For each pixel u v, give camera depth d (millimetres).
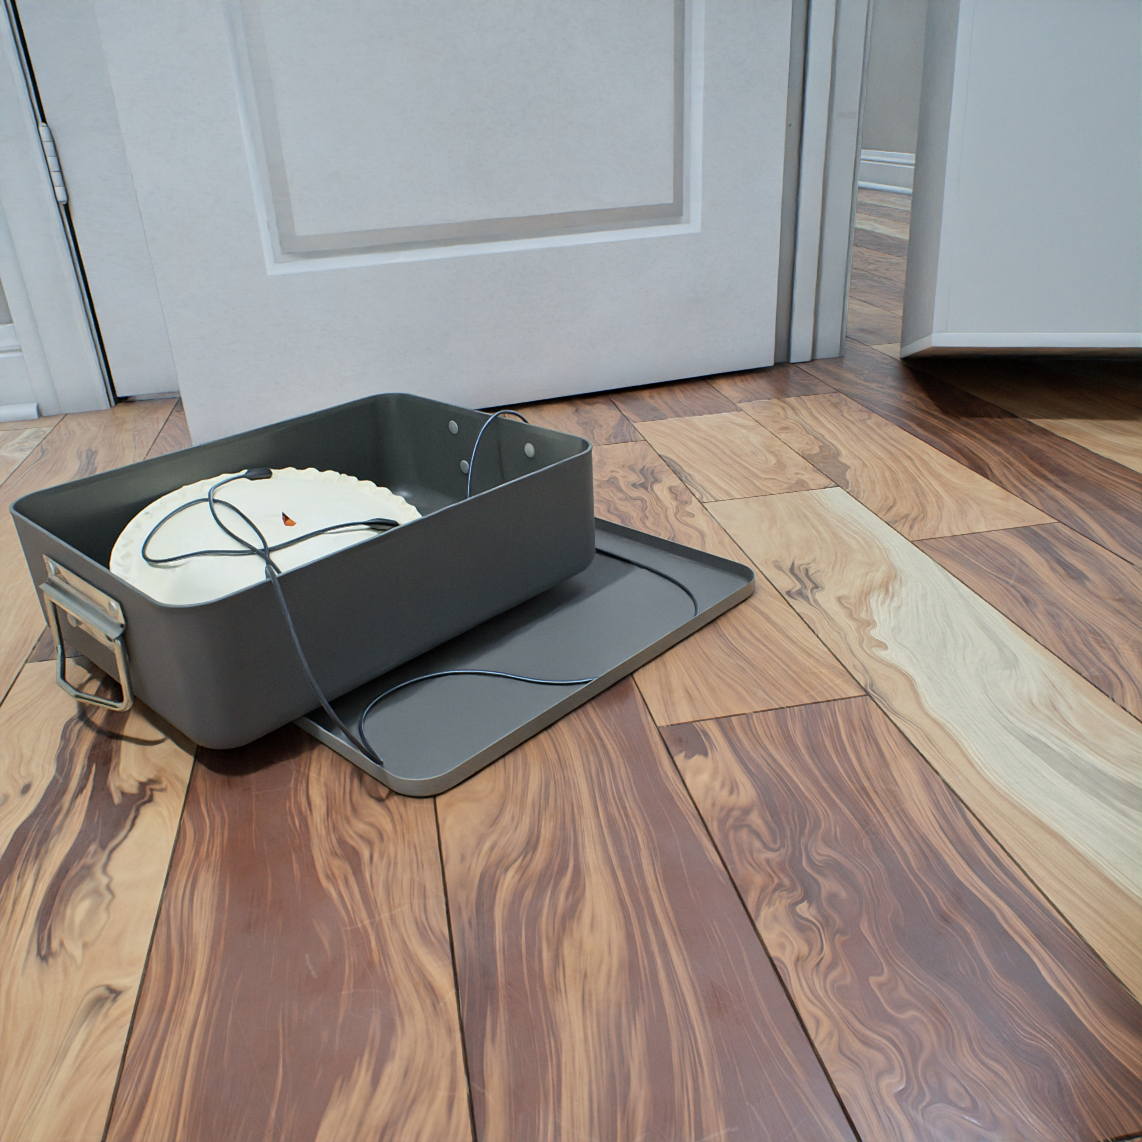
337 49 1070
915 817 556
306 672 555
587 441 792
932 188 1194
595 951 480
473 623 730
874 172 3628
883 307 1779
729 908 501
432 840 557
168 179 1063
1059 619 747
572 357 1306
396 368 1231
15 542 979
